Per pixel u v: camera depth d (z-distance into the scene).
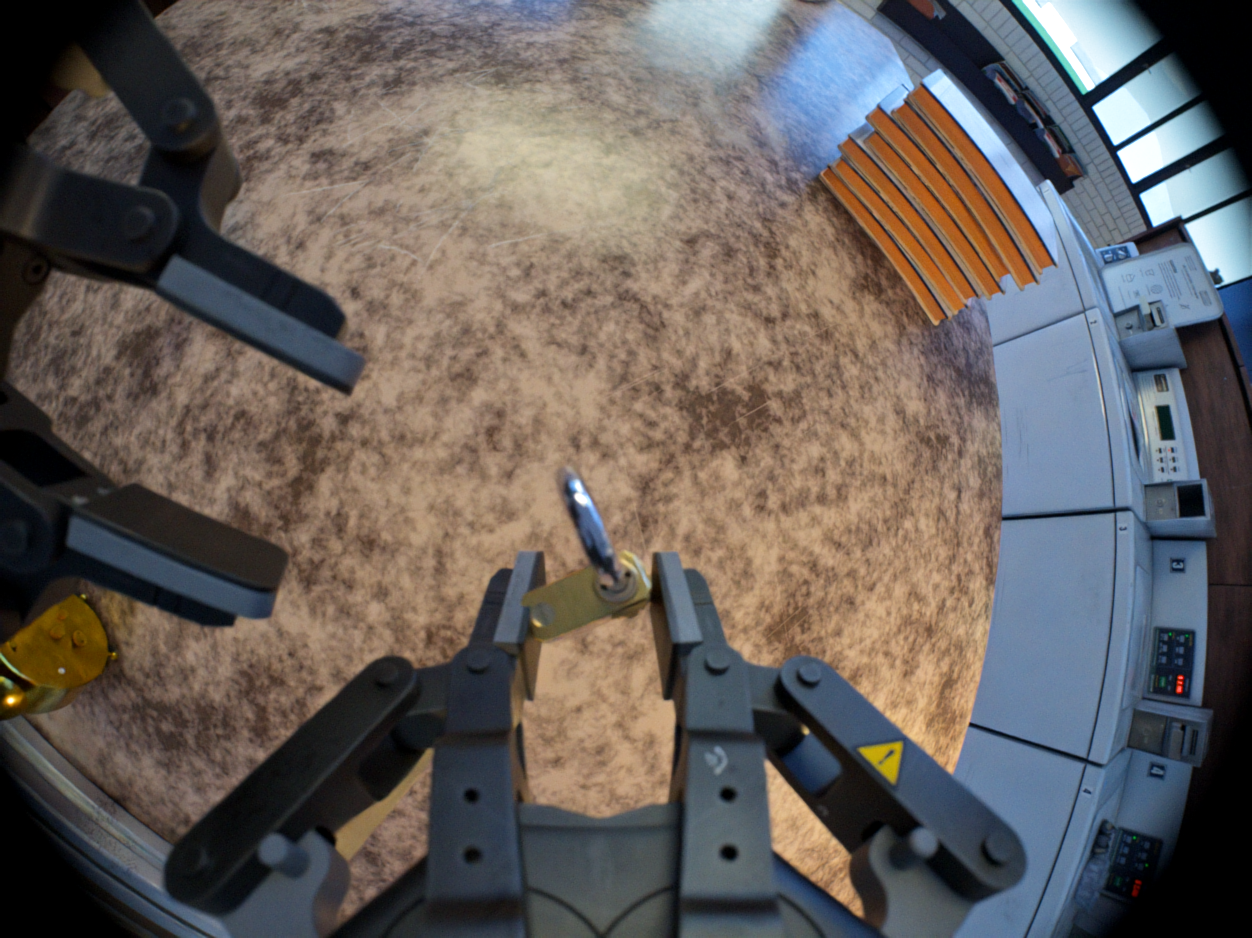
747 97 0.321
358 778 0.059
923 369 0.317
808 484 0.256
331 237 0.195
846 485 0.266
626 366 0.233
